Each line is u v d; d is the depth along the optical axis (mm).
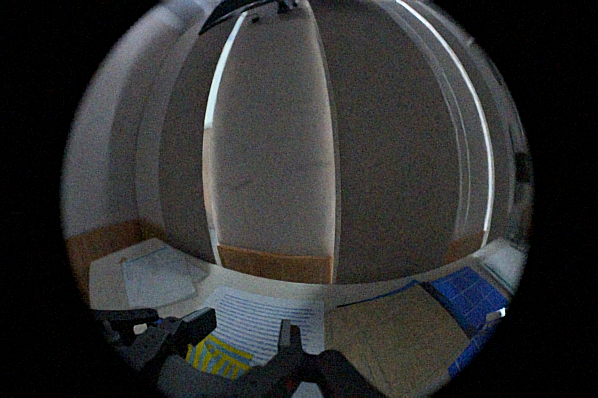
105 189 255
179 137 330
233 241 354
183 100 315
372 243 254
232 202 337
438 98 161
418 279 171
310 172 288
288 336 52
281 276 327
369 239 254
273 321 144
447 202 199
